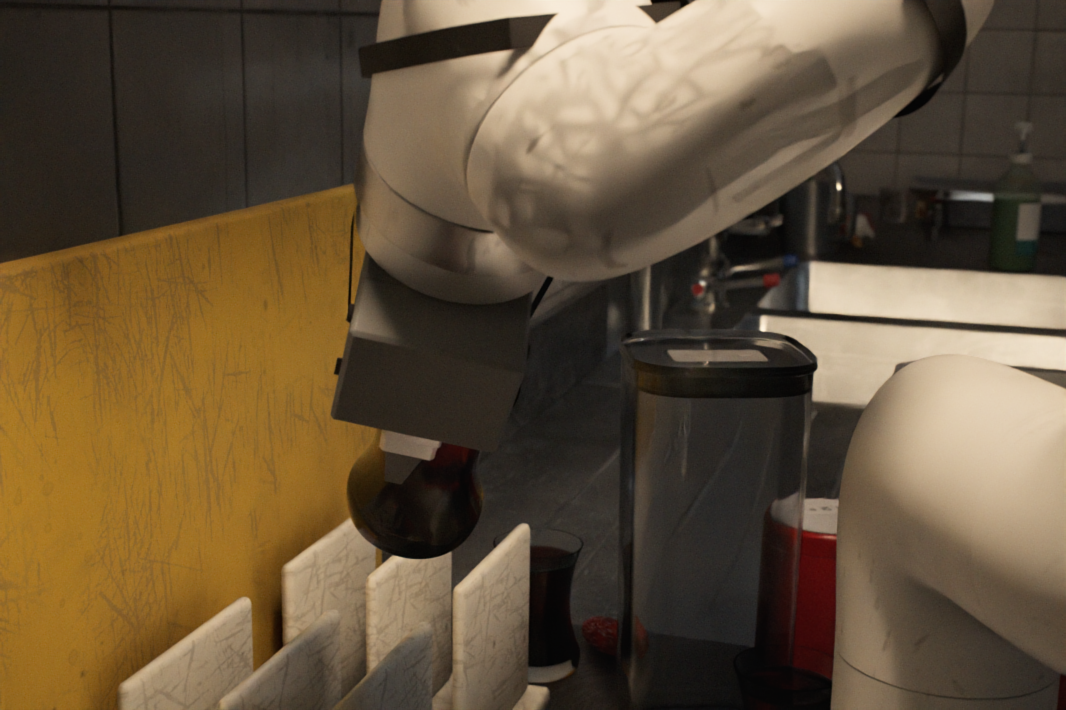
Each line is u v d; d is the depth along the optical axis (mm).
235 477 797
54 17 784
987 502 451
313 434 885
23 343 613
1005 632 456
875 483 517
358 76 1153
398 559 839
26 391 617
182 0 902
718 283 2157
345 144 1141
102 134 834
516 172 415
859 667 537
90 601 675
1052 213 3157
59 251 648
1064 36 3613
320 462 898
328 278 887
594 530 1267
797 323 2196
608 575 1163
